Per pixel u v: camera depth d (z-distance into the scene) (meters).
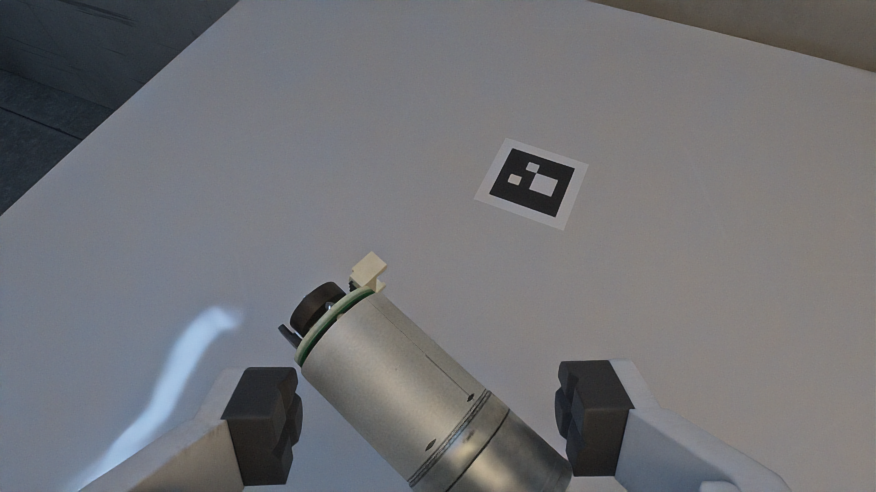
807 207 0.447
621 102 0.523
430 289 0.402
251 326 0.384
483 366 0.367
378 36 0.586
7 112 1.645
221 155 0.482
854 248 0.423
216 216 0.442
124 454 0.333
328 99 0.526
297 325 0.103
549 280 0.406
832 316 0.388
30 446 0.335
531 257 0.418
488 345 0.376
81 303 0.395
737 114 0.514
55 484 0.322
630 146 0.488
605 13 0.612
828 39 0.612
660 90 0.534
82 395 0.355
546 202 0.450
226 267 0.413
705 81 0.542
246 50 0.573
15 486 0.321
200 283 0.405
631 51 0.571
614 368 0.099
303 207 0.447
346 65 0.557
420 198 0.453
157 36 1.209
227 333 0.381
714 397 0.354
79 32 1.345
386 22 0.601
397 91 0.532
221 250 0.423
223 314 0.390
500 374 0.364
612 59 0.562
